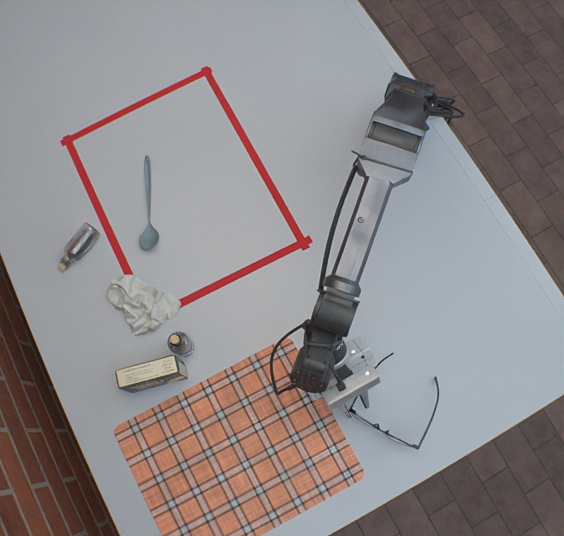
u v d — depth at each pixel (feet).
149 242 3.705
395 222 3.760
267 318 3.591
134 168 3.880
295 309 3.606
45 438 3.741
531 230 6.443
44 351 3.540
